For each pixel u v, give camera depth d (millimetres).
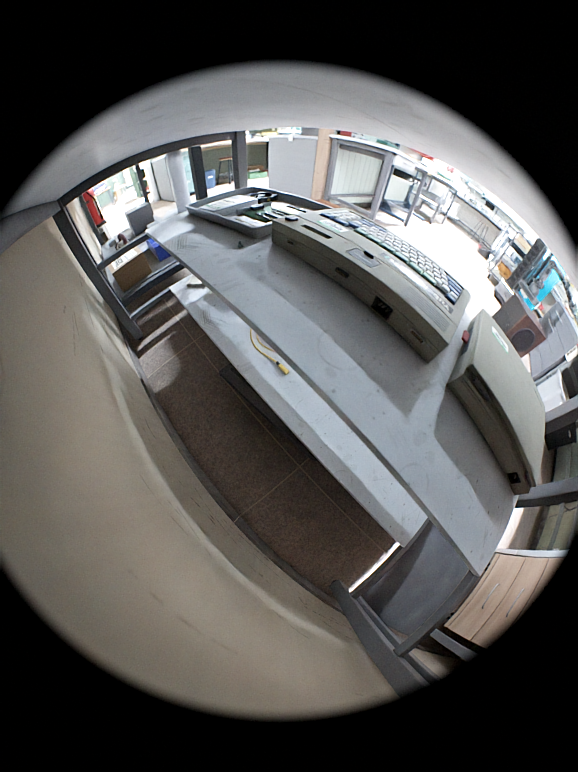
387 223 1391
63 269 271
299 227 281
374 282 242
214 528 357
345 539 515
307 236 271
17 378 86
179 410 657
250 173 1993
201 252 337
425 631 97
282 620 195
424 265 269
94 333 391
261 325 263
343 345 256
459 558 422
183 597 126
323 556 493
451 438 212
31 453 78
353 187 1224
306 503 562
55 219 149
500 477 182
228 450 616
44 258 165
